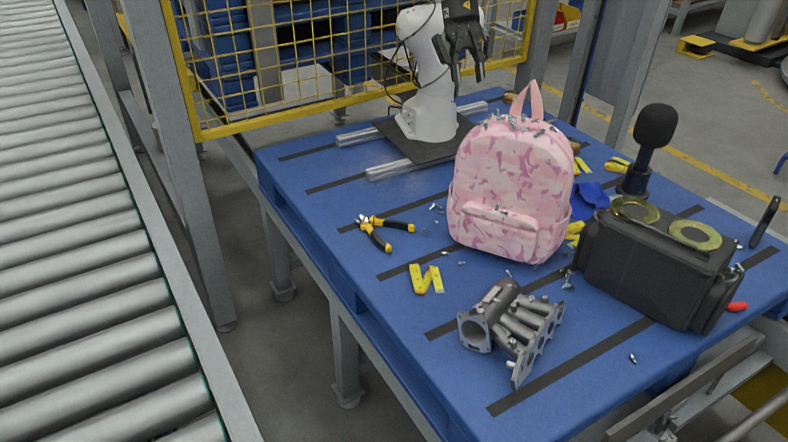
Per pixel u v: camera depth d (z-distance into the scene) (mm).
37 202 1714
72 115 2184
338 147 1702
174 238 2500
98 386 1179
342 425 1765
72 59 2618
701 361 1331
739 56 4313
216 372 1204
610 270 1164
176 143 1550
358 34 1904
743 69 4154
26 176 1869
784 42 4402
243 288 2251
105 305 1362
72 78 2445
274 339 2041
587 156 1676
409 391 1150
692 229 1097
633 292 1146
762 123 3461
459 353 1073
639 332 1121
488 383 1019
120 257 1549
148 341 1308
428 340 1098
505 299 1101
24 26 2956
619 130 1959
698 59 4293
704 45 4252
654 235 1087
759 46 4089
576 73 2044
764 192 2852
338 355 1657
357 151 1684
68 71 2521
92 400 1170
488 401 988
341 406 1813
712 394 1312
